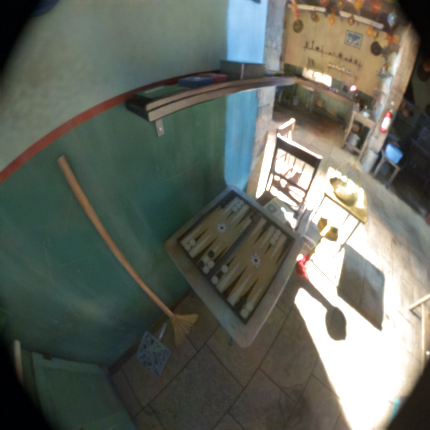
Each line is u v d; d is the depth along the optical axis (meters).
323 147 2.989
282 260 0.654
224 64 0.481
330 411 0.612
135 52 0.312
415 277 1.071
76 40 0.192
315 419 0.606
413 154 2.620
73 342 0.488
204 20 0.394
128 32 0.271
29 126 0.186
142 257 0.687
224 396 0.783
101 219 0.449
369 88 3.076
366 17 1.883
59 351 0.423
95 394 0.487
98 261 0.494
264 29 0.598
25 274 0.257
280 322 1.087
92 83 0.270
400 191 2.199
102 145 0.363
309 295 1.200
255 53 0.644
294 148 1.033
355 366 0.763
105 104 0.321
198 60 0.465
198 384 0.831
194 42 0.418
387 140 2.135
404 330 0.777
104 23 0.218
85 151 0.329
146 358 0.904
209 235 0.758
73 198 0.345
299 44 4.078
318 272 1.326
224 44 0.501
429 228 1.520
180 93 0.301
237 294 0.586
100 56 0.253
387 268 1.236
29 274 0.269
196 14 0.365
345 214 1.784
